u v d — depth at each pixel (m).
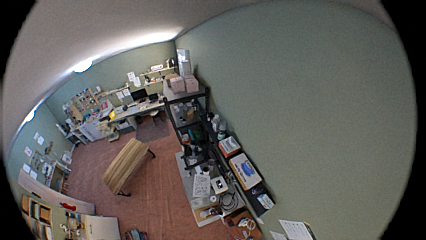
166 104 0.842
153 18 0.346
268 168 0.459
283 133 0.335
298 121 0.262
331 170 0.147
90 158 1.804
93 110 2.156
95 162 1.761
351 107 0.089
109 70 1.835
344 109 0.110
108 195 1.243
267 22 0.220
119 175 1.329
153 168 1.957
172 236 0.954
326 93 0.151
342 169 0.110
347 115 0.103
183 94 0.916
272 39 0.242
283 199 0.357
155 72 2.600
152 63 2.380
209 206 0.855
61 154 1.125
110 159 1.950
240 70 0.469
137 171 1.848
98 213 0.821
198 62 1.020
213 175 1.143
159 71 2.633
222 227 1.122
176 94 0.922
